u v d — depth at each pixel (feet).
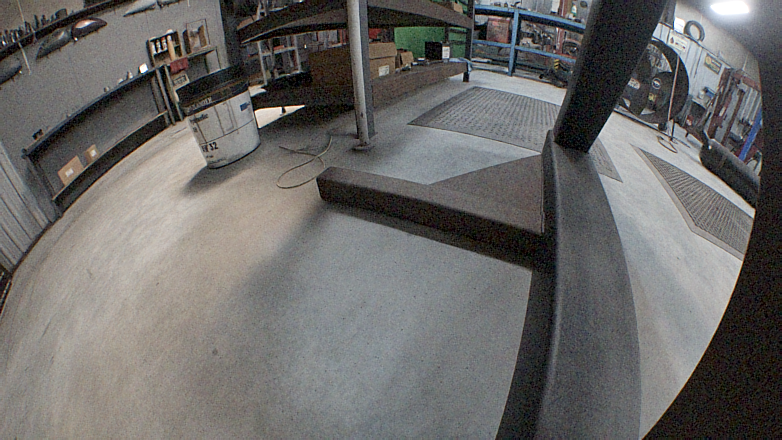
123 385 0.743
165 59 5.422
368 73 2.271
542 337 0.797
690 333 1.052
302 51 13.277
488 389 0.995
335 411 0.920
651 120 5.491
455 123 3.110
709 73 7.796
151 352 0.947
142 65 4.372
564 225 1.093
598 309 0.780
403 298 1.317
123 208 2.217
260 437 0.794
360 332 1.181
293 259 1.492
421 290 1.352
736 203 2.850
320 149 2.626
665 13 7.174
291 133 3.136
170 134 5.446
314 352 1.098
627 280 0.866
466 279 1.403
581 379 0.617
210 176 2.430
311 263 1.471
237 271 1.416
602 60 0.935
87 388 0.597
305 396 0.952
